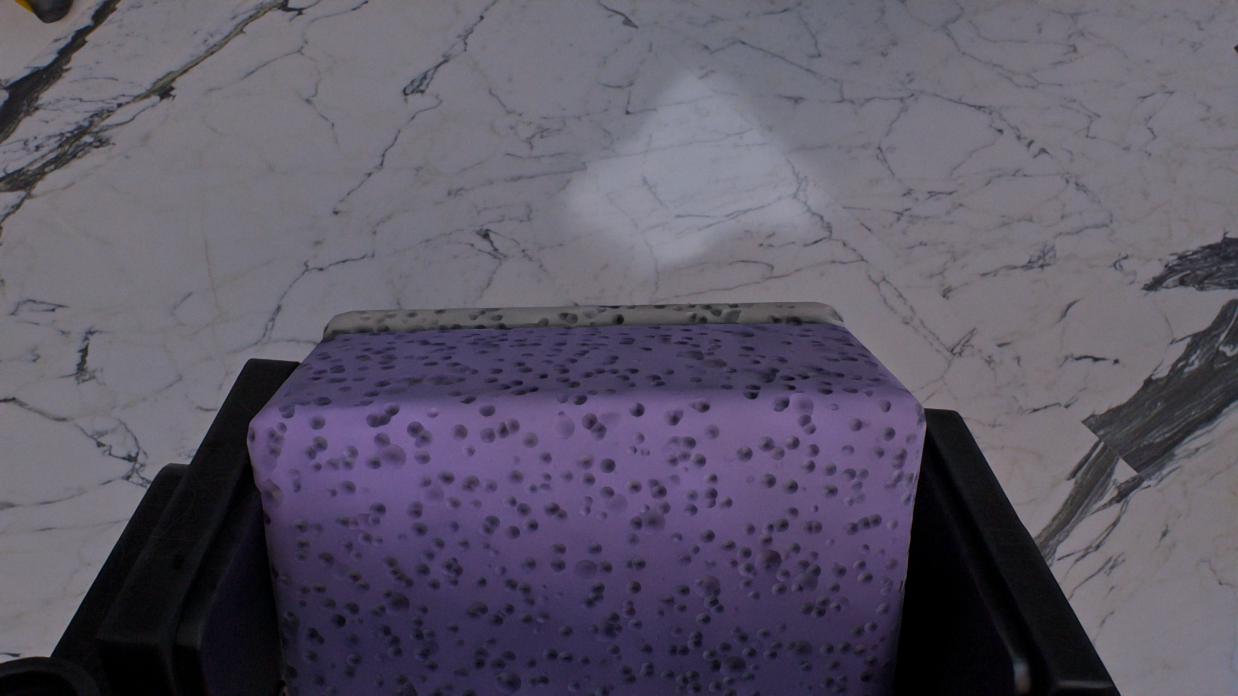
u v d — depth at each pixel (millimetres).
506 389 83
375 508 82
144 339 319
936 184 389
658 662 89
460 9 354
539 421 81
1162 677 388
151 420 317
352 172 340
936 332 382
